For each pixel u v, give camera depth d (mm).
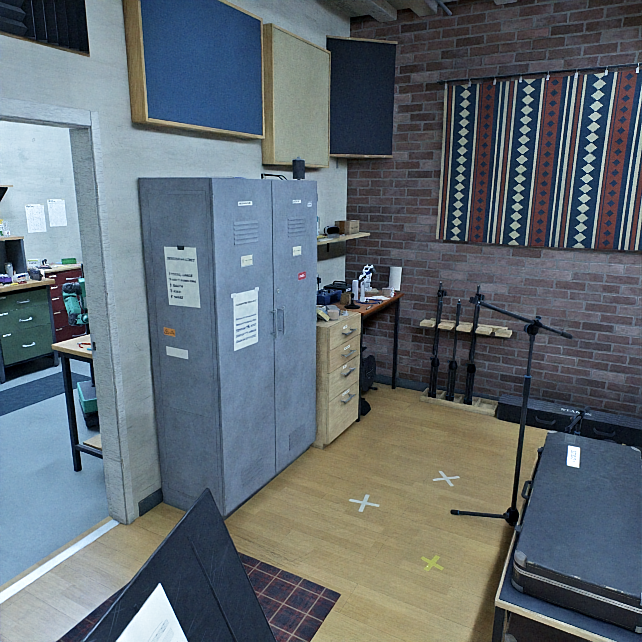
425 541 2730
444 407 4404
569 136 3741
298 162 3114
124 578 2455
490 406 4387
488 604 2320
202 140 2991
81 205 2470
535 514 1924
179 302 2638
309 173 4084
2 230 5206
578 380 4090
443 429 4001
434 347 4436
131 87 2494
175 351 2726
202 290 2548
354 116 4257
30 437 3819
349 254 4817
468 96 4008
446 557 2613
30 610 2266
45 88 2146
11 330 4845
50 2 2080
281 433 3224
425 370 4693
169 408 2840
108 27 2368
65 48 2192
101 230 2454
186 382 2736
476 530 2821
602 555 1711
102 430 2780
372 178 4556
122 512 2828
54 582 2427
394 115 4345
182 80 2674
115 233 2541
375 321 4833
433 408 4382
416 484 3255
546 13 3680
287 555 2618
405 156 4372
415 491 3180
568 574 1627
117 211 2535
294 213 3041
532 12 3719
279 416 3177
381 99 4287
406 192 4437
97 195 2415
